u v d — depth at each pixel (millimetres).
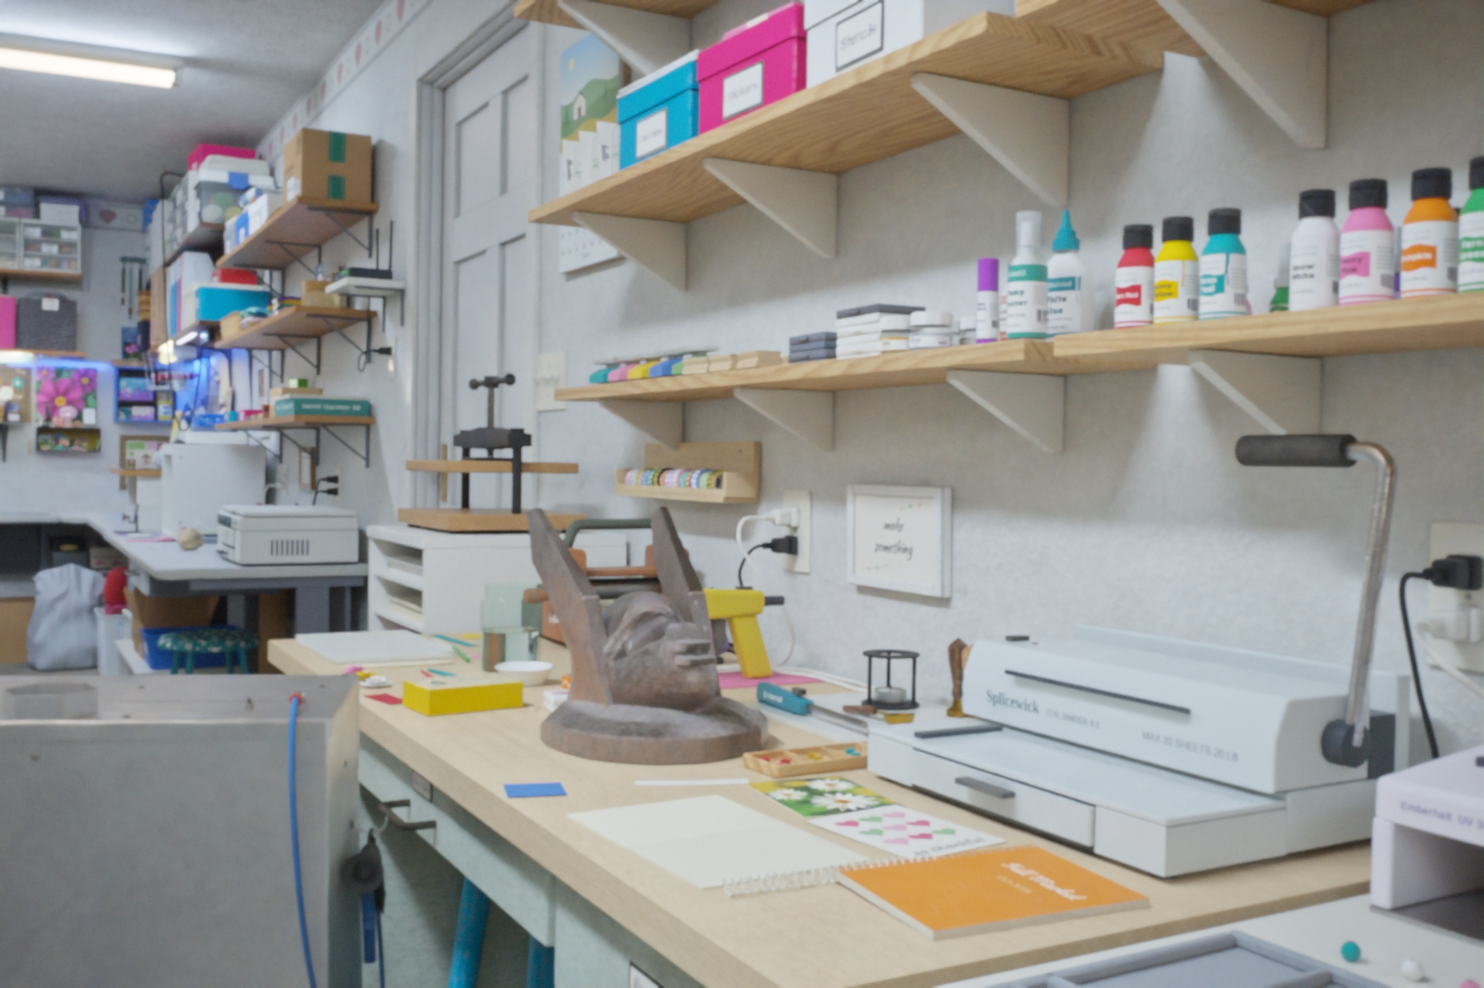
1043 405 1436
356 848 1334
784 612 1860
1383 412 1118
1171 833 935
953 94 1371
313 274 4682
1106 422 1397
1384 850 874
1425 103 1084
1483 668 1034
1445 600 1062
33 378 7059
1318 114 1159
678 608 1421
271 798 1106
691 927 837
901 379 1570
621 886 929
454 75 3500
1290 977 733
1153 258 1196
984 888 899
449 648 1963
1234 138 1254
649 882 925
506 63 3200
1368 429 1130
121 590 6312
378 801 1764
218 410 6717
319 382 4706
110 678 1284
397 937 1780
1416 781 863
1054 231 1467
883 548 1719
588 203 2081
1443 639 1030
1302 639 1186
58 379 7098
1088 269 1350
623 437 2455
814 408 1830
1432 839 889
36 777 1075
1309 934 838
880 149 1692
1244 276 1113
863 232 1787
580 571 1408
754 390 1786
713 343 2154
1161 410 1332
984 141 1397
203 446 5264
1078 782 1039
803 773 1250
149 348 6981
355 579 3996
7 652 6728
